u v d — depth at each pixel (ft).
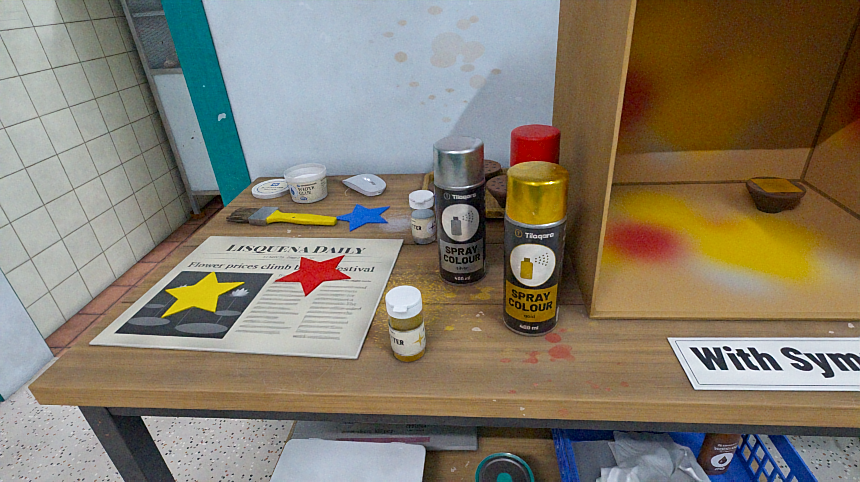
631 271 2.082
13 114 5.534
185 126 7.983
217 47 3.033
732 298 1.877
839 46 2.440
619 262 2.150
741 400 1.466
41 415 4.824
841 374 1.524
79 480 4.146
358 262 2.294
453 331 1.828
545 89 2.996
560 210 1.539
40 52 5.880
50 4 6.023
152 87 7.660
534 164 1.608
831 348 1.626
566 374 1.601
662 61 2.544
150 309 2.050
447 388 1.577
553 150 1.905
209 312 2.006
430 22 2.857
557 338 1.760
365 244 2.448
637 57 2.544
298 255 2.387
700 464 3.234
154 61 7.729
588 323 1.824
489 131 3.160
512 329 1.800
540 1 2.753
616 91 1.438
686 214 2.520
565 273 2.129
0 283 4.993
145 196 7.681
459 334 1.811
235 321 1.942
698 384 1.521
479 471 2.968
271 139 3.316
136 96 7.502
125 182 7.254
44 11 5.939
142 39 7.461
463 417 1.690
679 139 2.743
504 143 3.193
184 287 2.177
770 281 1.960
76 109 6.392
